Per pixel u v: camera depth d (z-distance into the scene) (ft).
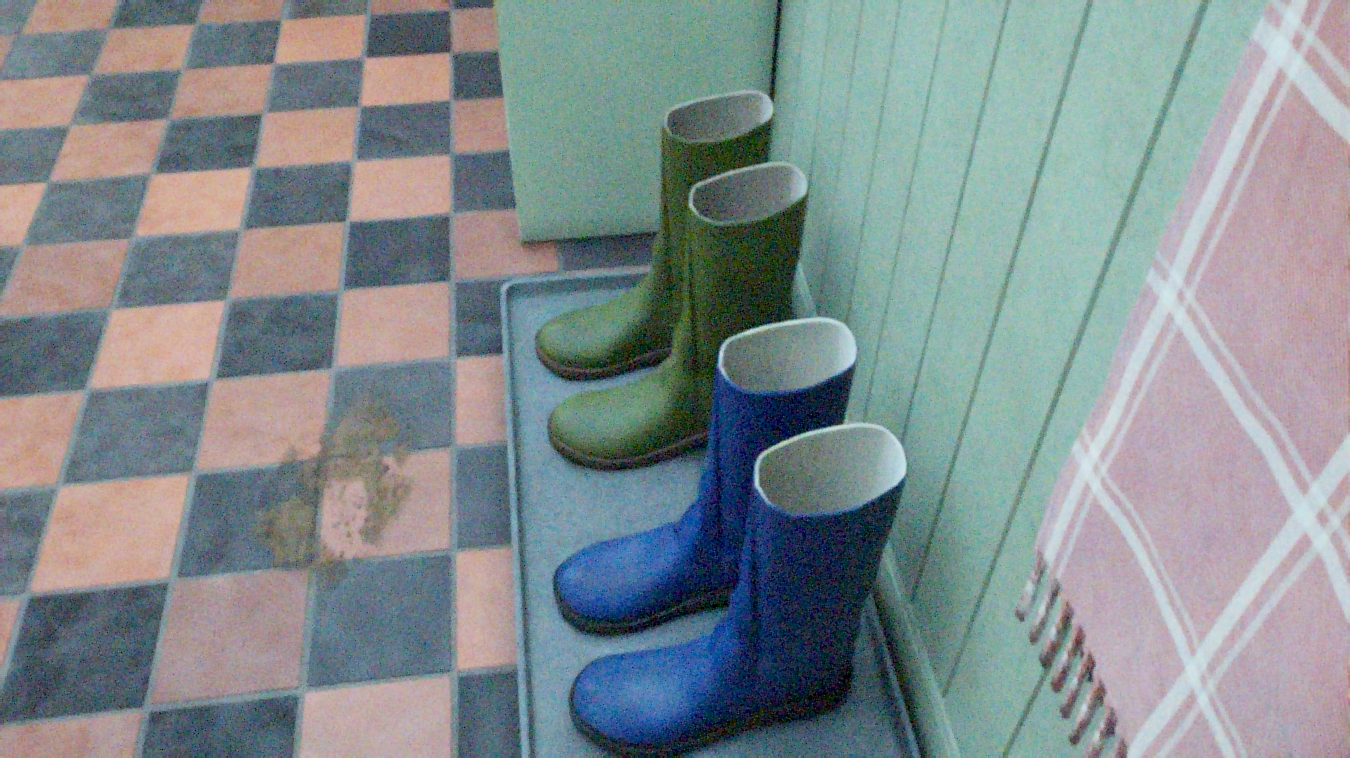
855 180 4.003
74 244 5.620
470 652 4.083
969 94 2.883
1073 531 1.859
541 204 5.498
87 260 5.538
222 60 6.805
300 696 3.964
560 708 3.922
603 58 4.972
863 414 4.182
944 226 3.151
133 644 4.092
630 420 4.579
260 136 6.278
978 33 2.790
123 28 7.059
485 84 6.652
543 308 5.315
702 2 4.843
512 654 4.079
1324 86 1.184
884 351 3.837
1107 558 1.773
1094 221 2.292
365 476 4.630
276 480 4.614
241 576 4.295
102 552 4.364
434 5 7.283
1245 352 1.360
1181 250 1.472
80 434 4.772
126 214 5.786
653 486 4.595
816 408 3.398
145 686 3.979
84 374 5.011
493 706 3.939
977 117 2.845
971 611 3.221
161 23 7.095
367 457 4.708
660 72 5.061
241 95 6.547
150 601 4.216
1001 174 2.729
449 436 4.784
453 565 4.345
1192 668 1.540
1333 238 1.198
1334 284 1.202
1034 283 2.603
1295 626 1.293
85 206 5.828
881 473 3.272
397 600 4.230
